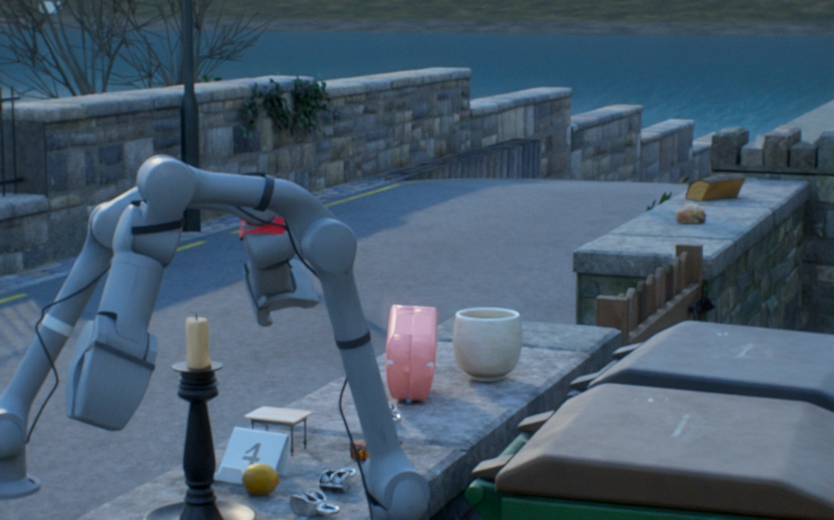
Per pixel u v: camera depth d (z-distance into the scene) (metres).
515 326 3.340
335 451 2.853
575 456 2.485
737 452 2.524
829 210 6.966
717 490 2.420
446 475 2.788
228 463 2.715
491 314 3.435
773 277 6.247
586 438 2.581
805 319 7.063
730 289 5.412
